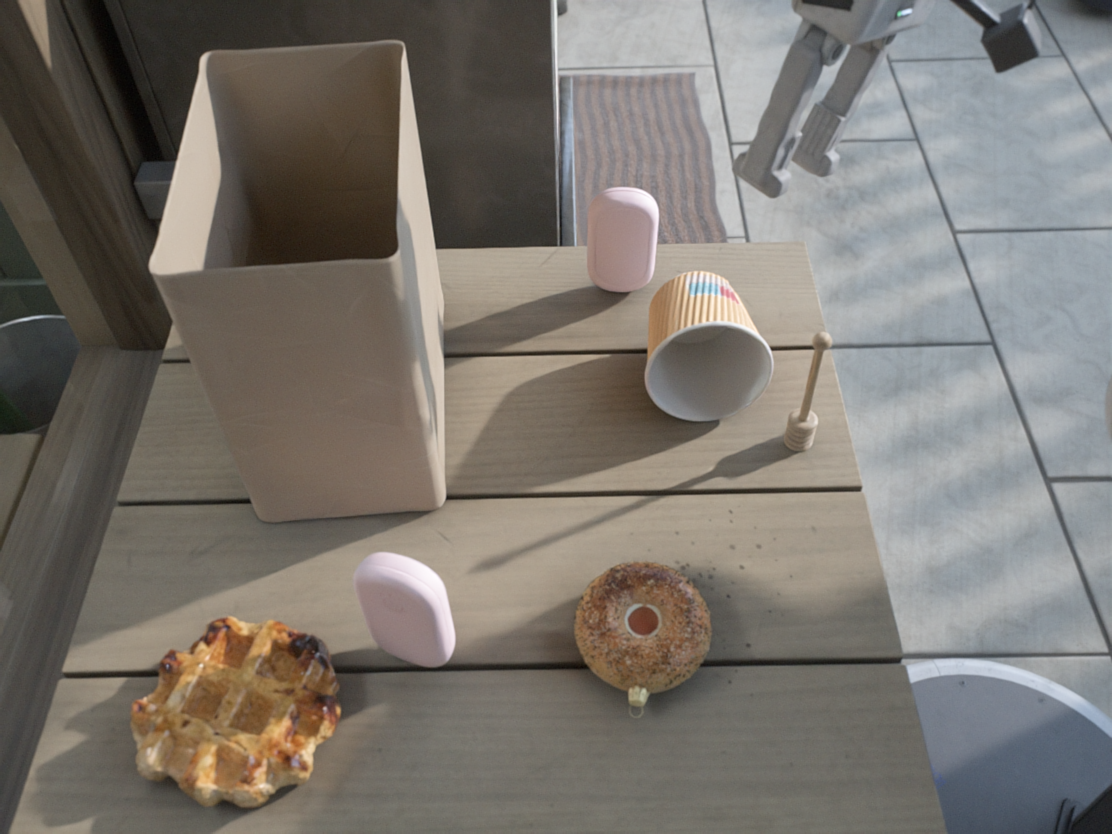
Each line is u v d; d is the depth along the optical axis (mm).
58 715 631
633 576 648
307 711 602
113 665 651
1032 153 2239
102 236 886
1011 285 1987
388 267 546
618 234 796
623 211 778
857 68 641
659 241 2076
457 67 844
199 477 742
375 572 575
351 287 556
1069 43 2503
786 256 875
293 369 601
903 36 2541
